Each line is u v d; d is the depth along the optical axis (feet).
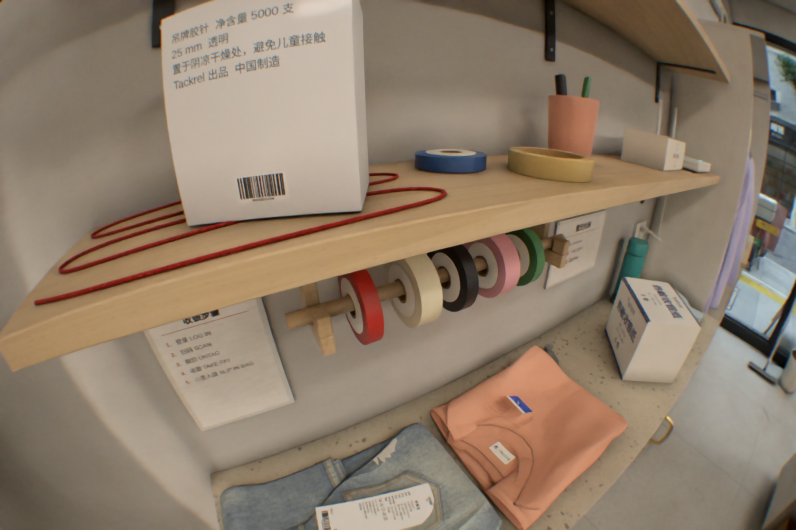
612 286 3.122
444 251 1.153
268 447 1.627
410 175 1.042
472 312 2.000
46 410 0.816
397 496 1.357
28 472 0.725
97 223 0.802
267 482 1.455
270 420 1.555
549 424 1.744
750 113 1.651
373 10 0.982
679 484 3.371
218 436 1.422
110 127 0.708
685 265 2.842
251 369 1.354
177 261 0.496
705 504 2.853
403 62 1.140
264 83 0.523
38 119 0.503
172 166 0.891
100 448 1.049
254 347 1.320
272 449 1.649
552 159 0.980
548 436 1.662
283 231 0.600
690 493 3.149
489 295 1.276
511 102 1.480
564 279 2.413
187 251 0.534
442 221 0.663
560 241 1.374
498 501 1.382
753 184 2.659
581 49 1.555
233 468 1.544
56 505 0.881
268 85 0.526
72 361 0.874
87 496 1.043
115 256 0.521
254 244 0.528
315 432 1.761
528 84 1.482
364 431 1.850
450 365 2.124
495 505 1.393
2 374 0.610
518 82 1.447
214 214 0.642
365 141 0.799
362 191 0.686
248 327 1.269
